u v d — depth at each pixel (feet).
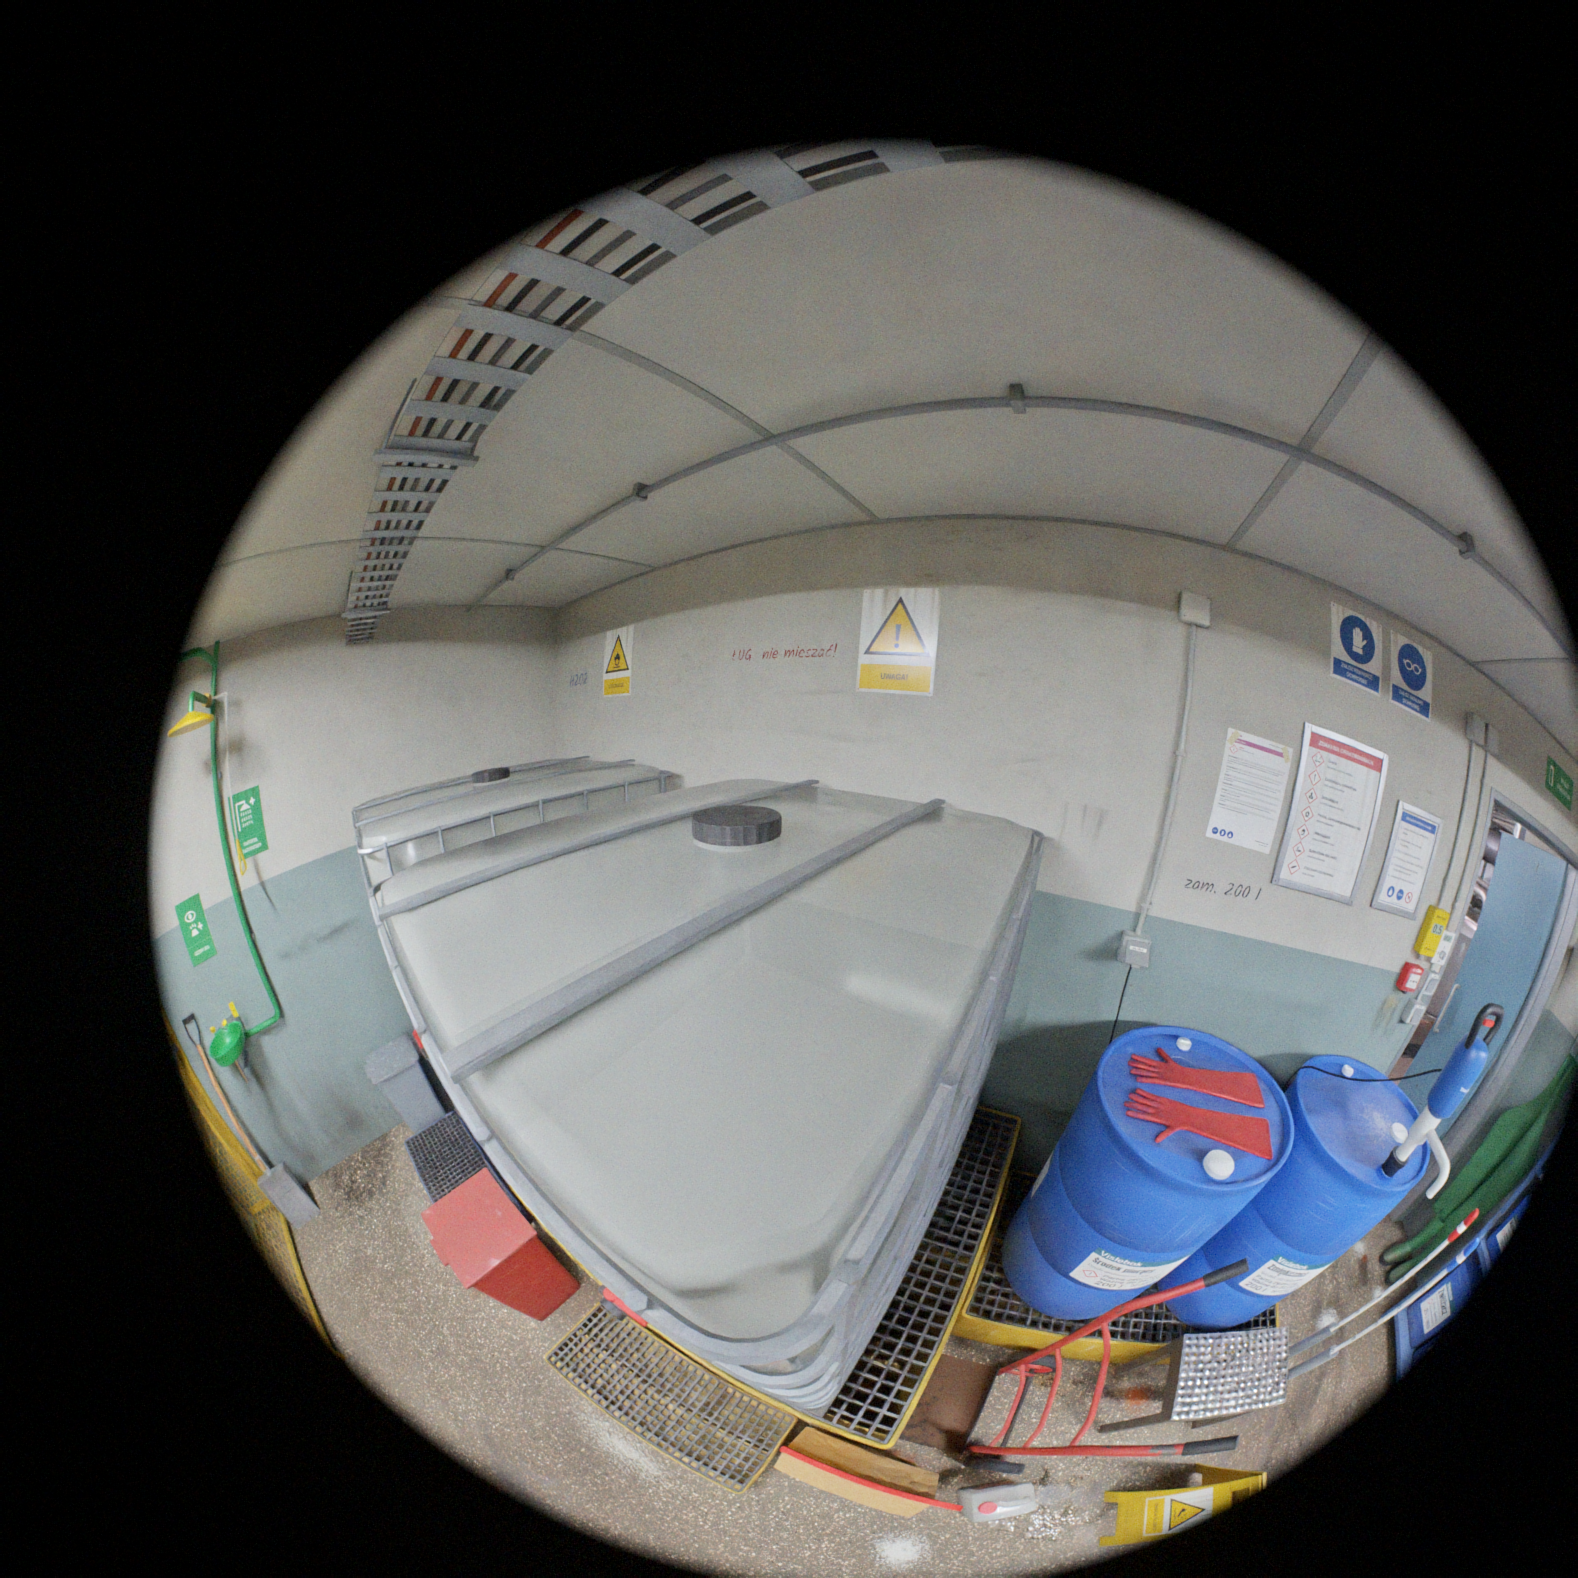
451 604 3.922
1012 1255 3.441
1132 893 3.693
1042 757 3.716
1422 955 2.199
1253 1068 2.891
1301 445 0.815
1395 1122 1.700
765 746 4.845
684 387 1.324
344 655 2.546
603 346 0.781
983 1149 4.332
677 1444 1.343
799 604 4.189
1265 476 1.263
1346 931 2.753
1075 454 1.890
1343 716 2.352
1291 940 3.071
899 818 3.159
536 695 6.103
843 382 1.458
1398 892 2.358
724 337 0.973
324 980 2.904
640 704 5.515
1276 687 2.619
